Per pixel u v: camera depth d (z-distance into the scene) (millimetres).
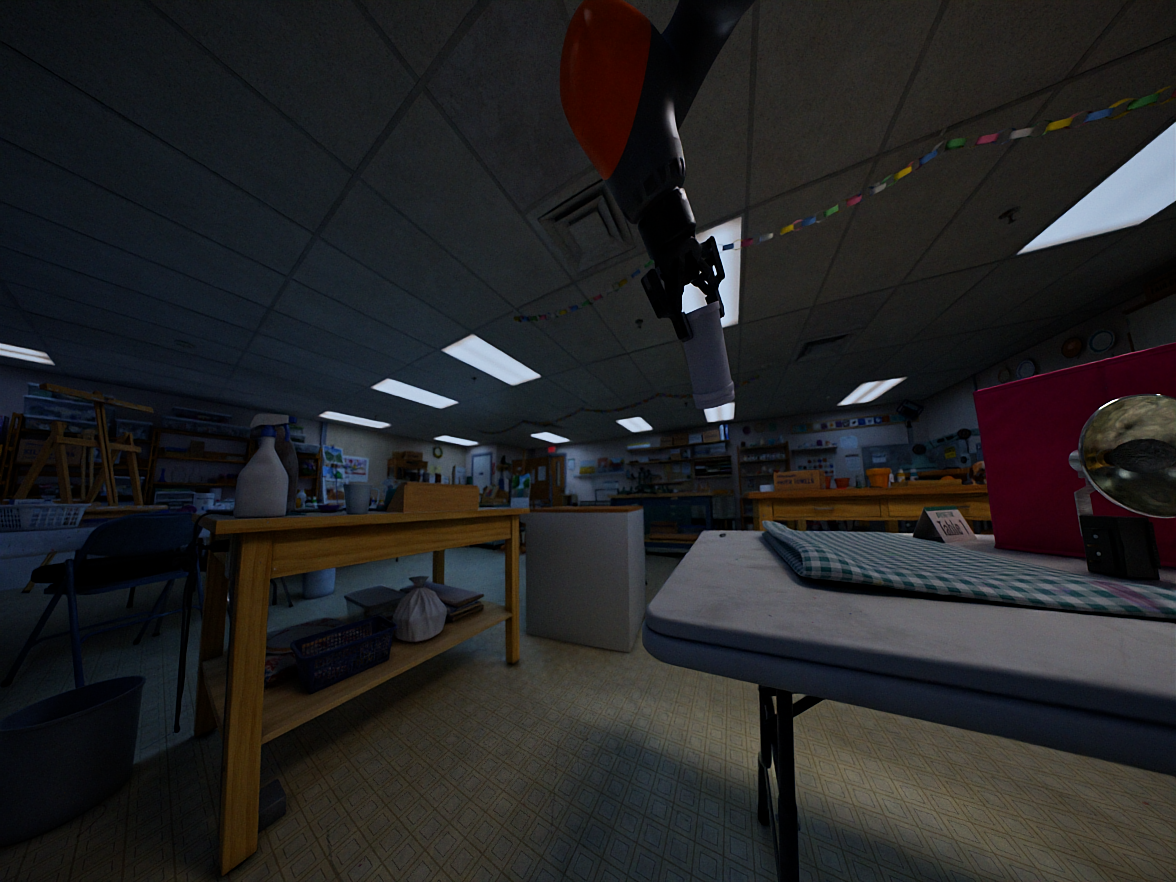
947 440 2972
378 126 1075
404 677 1349
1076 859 552
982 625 201
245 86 918
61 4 705
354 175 1244
